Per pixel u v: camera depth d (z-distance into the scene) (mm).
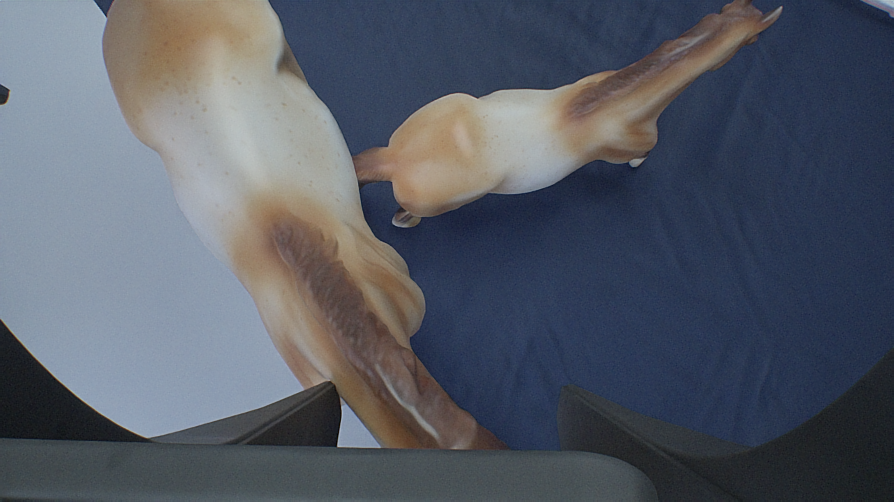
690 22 425
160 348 425
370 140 427
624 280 418
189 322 425
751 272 416
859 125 418
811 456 52
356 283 155
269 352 423
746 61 422
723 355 414
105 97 434
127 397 424
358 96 428
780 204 417
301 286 150
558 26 427
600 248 419
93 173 432
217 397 422
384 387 132
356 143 427
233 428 94
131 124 169
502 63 427
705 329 415
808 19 423
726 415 412
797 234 416
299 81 179
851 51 421
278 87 170
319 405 128
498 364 417
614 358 415
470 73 427
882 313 412
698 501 72
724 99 422
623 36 426
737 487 65
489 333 418
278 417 105
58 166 433
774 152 419
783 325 413
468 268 421
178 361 424
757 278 415
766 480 60
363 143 427
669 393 413
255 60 166
